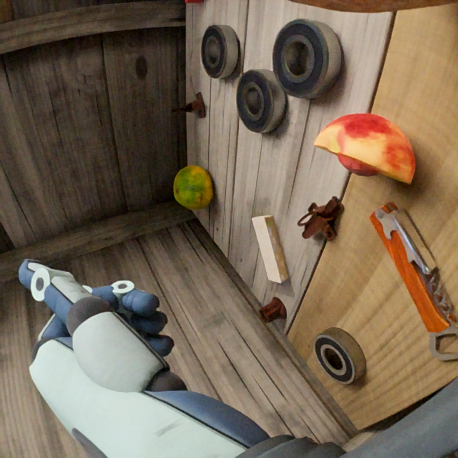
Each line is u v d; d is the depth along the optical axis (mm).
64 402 74
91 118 483
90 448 67
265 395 425
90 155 527
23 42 304
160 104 537
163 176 652
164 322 142
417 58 152
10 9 289
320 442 370
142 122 540
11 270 523
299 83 234
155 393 75
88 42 393
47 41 323
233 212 477
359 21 176
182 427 65
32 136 441
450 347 193
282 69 244
